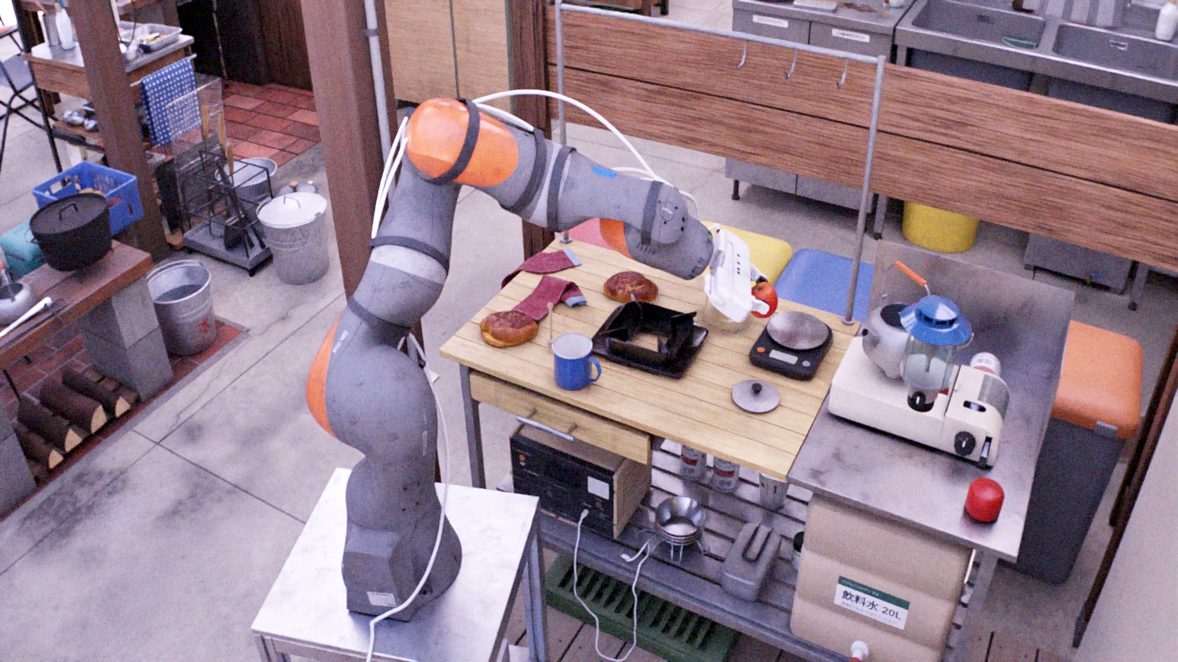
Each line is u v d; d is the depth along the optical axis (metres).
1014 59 3.336
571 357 1.941
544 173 1.621
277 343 3.502
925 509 1.688
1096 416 2.190
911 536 1.755
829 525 1.833
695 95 2.211
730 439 1.855
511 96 4.807
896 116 1.987
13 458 2.780
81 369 3.383
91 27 3.428
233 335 3.530
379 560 1.648
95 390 3.123
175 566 2.641
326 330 3.561
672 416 1.914
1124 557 1.551
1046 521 2.419
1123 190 1.806
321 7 1.727
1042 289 1.893
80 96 4.015
